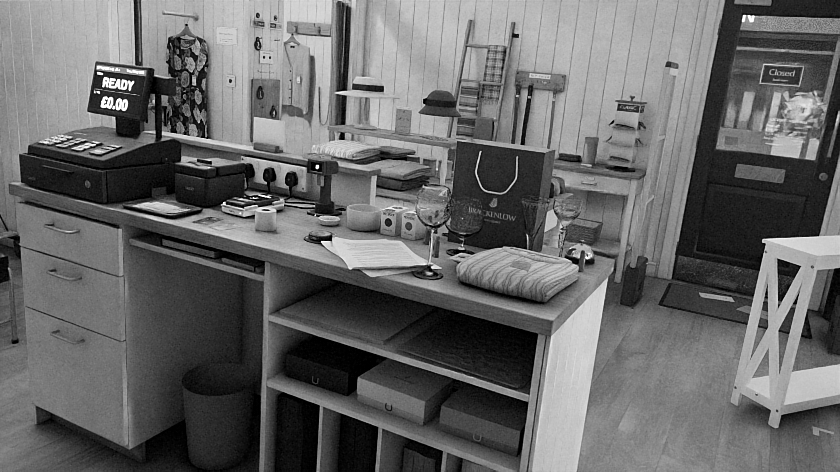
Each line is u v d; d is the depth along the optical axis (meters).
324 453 1.884
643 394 3.158
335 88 5.799
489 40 5.366
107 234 2.077
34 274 2.298
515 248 1.781
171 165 2.267
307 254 1.735
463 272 1.581
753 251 4.751
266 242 1.812
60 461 2.301
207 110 5.171
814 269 2.760
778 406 2.928
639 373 3.382
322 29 6.023
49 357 2.349
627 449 2.675
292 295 1.929
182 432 2.529
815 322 4.382
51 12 3.889
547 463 1.677
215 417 2.248
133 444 2.273
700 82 4.686
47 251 2.239
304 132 6.352
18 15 4.029
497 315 1.480
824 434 2.937
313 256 1.723
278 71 4.984
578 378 1.828
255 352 2.652
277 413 1.961
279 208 2.176
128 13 3.783
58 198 2.138
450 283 1.602
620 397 3.108
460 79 5.407
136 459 2.336
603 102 5.039
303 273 1.956
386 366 1.880
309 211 2.171
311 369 1.877
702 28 4.635
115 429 2.247
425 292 1.557
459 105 5.445
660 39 4.773
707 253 4.903
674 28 4.717
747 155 4.651
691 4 4.639
